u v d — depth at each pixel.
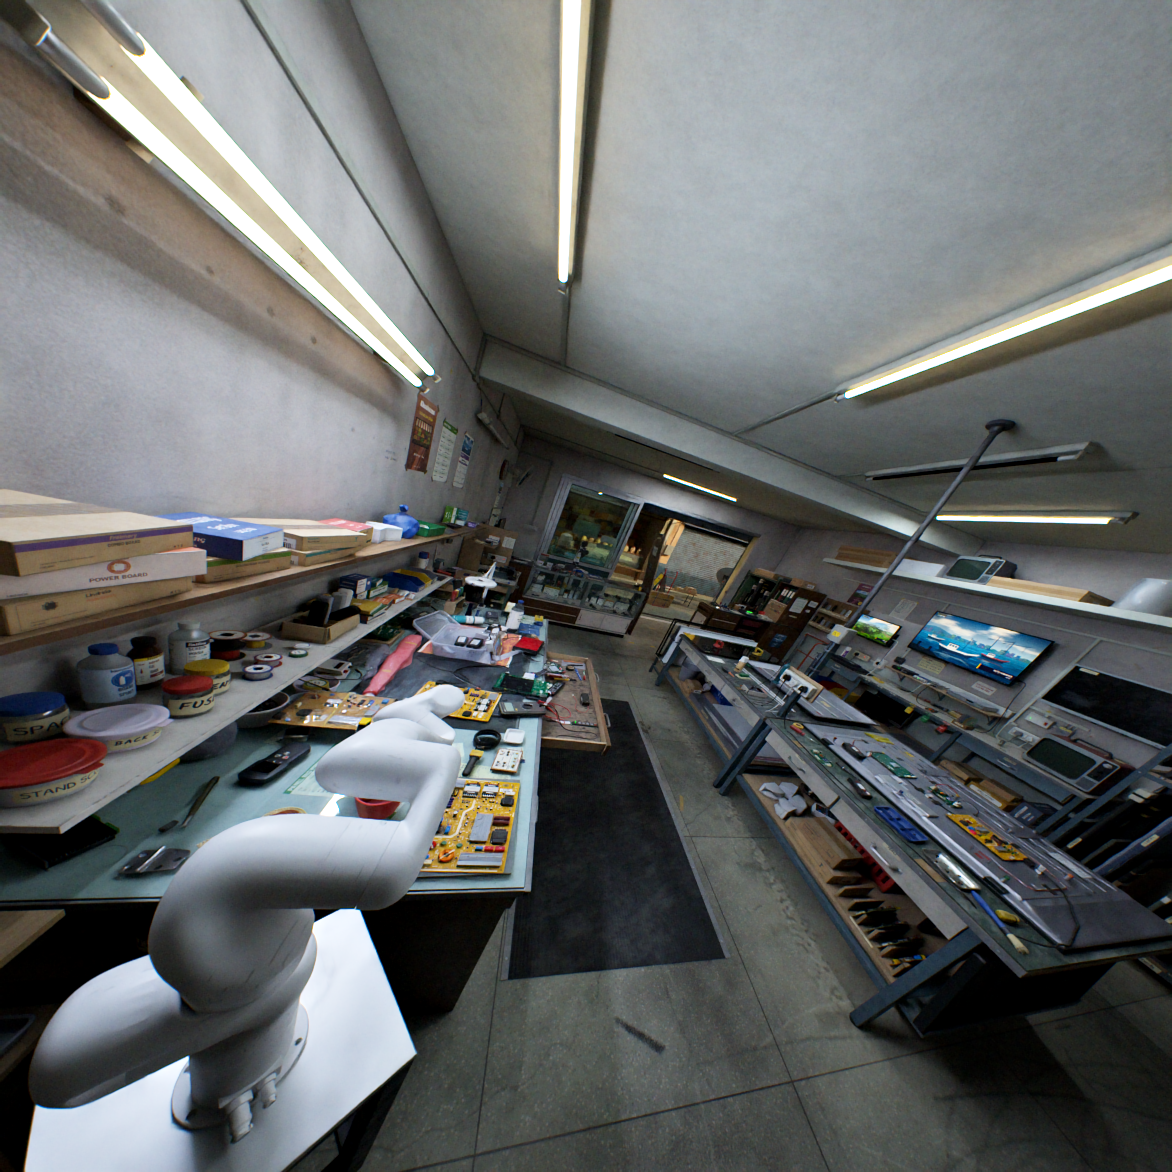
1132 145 0.644
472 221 1.284
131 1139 0.418
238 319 0.760
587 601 5.144
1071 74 0.584
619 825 1.874
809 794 2.205
